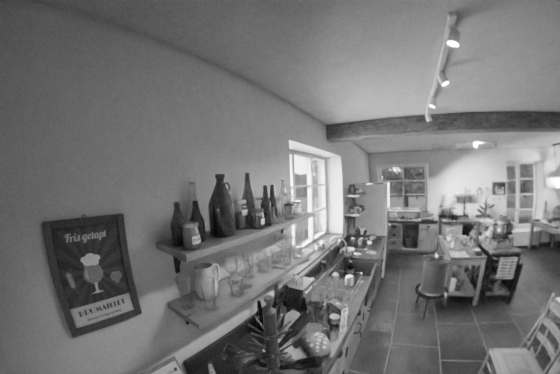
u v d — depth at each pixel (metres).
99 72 0.574
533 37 0.430
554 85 0.676
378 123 2.282
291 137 1.858
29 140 0.383
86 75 0.531
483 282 2.216
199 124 1.033
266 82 1.403
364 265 2.547
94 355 0.476
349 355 1.510
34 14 0.285
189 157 0.985
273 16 0.730
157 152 0.835
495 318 1.601
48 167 0.448
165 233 0.859
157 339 0.737
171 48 0.846
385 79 1.292
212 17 0.698
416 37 0.774
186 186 0.969
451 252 2.460
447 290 2.184
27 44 0.305
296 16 0.732
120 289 0.636
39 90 0.388
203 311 0.781
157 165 0.836
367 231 3.710
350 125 2.468
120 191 0.690
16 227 0.341
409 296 2.801
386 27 0.747
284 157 1.748
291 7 0.675
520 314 1.418
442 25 0.634
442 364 1.313
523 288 1.860
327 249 2.516
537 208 3.110
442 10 0.544
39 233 0.410
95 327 0.506
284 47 0.977
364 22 0.738
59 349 0.369
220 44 0.906
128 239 0.707
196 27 0.745
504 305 1.742
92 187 0.592
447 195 4.233
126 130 0.706
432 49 0.839
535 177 3.198
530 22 0.364
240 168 1.301
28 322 0.306
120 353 0.571
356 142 3.907
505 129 1.480
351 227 3.392
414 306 2.498
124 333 0.614
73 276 0.487
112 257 0.630
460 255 2.282
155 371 0.620
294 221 1.350
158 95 0.821
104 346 0.524
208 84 1.070
